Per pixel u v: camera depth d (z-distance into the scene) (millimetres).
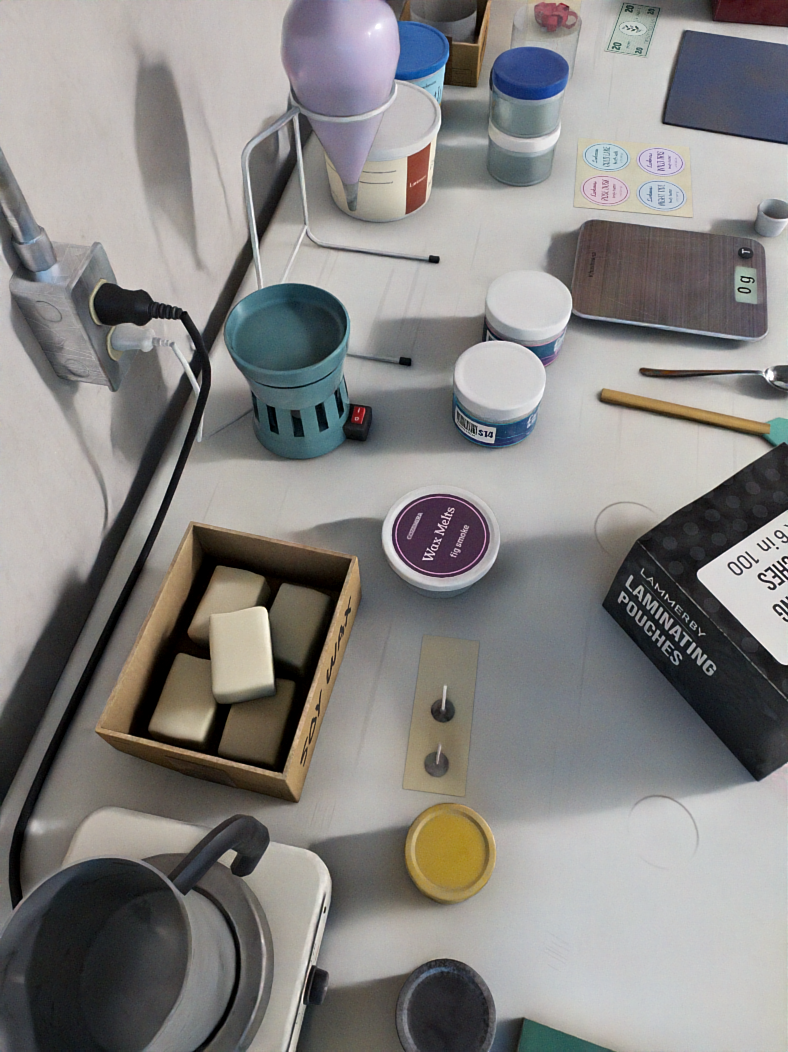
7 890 599
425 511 722
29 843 616
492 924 584
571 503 778
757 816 623
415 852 567
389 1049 545
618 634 705
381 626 710
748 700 589
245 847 485
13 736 676
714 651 596
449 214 1009
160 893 548
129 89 680
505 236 986
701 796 631
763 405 841
